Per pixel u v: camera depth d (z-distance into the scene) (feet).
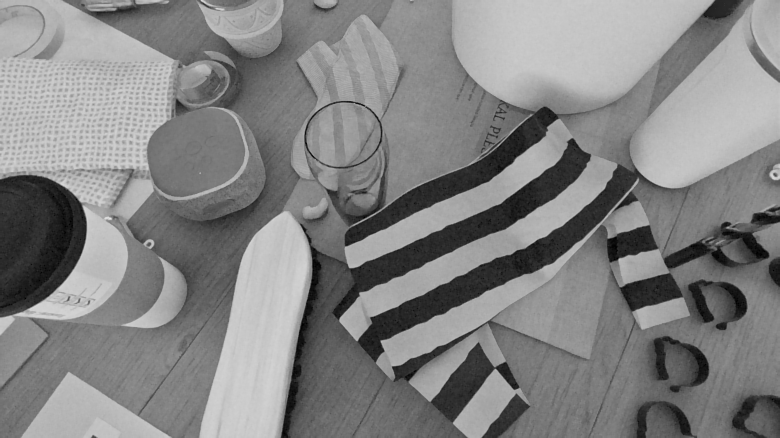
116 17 1.671
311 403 1.159
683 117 1.119
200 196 1.184
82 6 1.696
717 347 1.181
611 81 1.274
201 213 1.243
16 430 1.155
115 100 1.432
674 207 1.329
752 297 1.226
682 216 1.318
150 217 1.366
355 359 1.196
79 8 1.693
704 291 1.235
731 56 0.950
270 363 1.056
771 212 0.894
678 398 1.138
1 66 1.462
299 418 1.146
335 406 1.154
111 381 1.193
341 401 1.158
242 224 1.349
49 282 0.763
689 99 1.089
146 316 1.125
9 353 1.218
